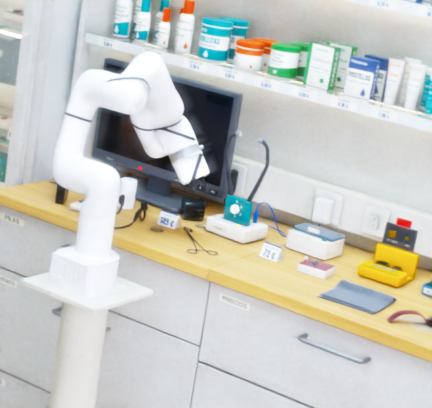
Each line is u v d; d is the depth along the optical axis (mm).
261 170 3302
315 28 3204
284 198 3273
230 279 2825
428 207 3092
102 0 3363
